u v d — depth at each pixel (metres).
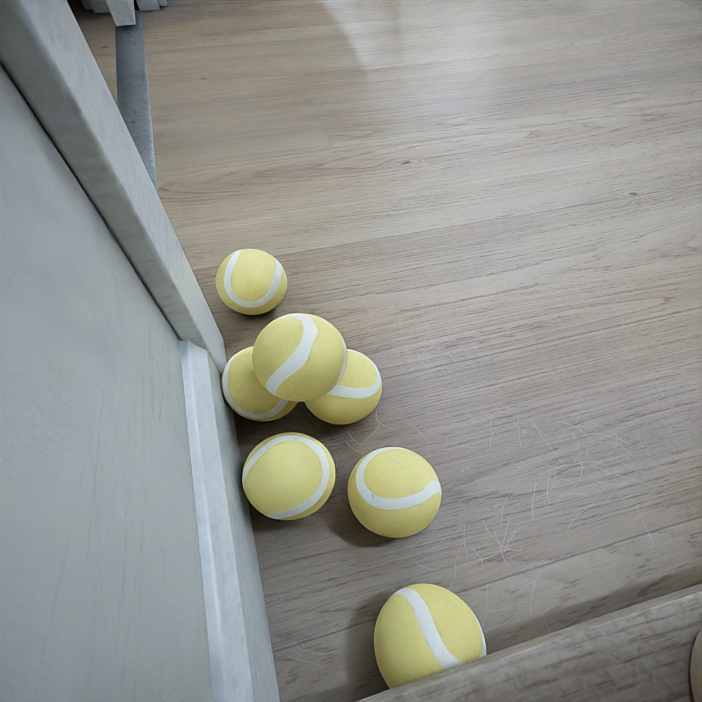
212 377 0.308
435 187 0.547
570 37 0.799
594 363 0.407
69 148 0.164
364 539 0.318
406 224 0.507
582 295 0.453
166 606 0.162
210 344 0.322
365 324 0.425
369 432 0.364
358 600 0.296
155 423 0.201
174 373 0.258
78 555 0.113
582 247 0.493
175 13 0.815
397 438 0.361
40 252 0.132
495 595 0.300
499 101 0.669
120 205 0.191
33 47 0.136
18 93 0.145
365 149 0.590
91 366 0.148
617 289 0.459
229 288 0.381
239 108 0.640
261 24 0.801
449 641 0.231
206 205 0.518
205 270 0.460
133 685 0.126
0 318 0.105
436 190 0.544
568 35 0.803
